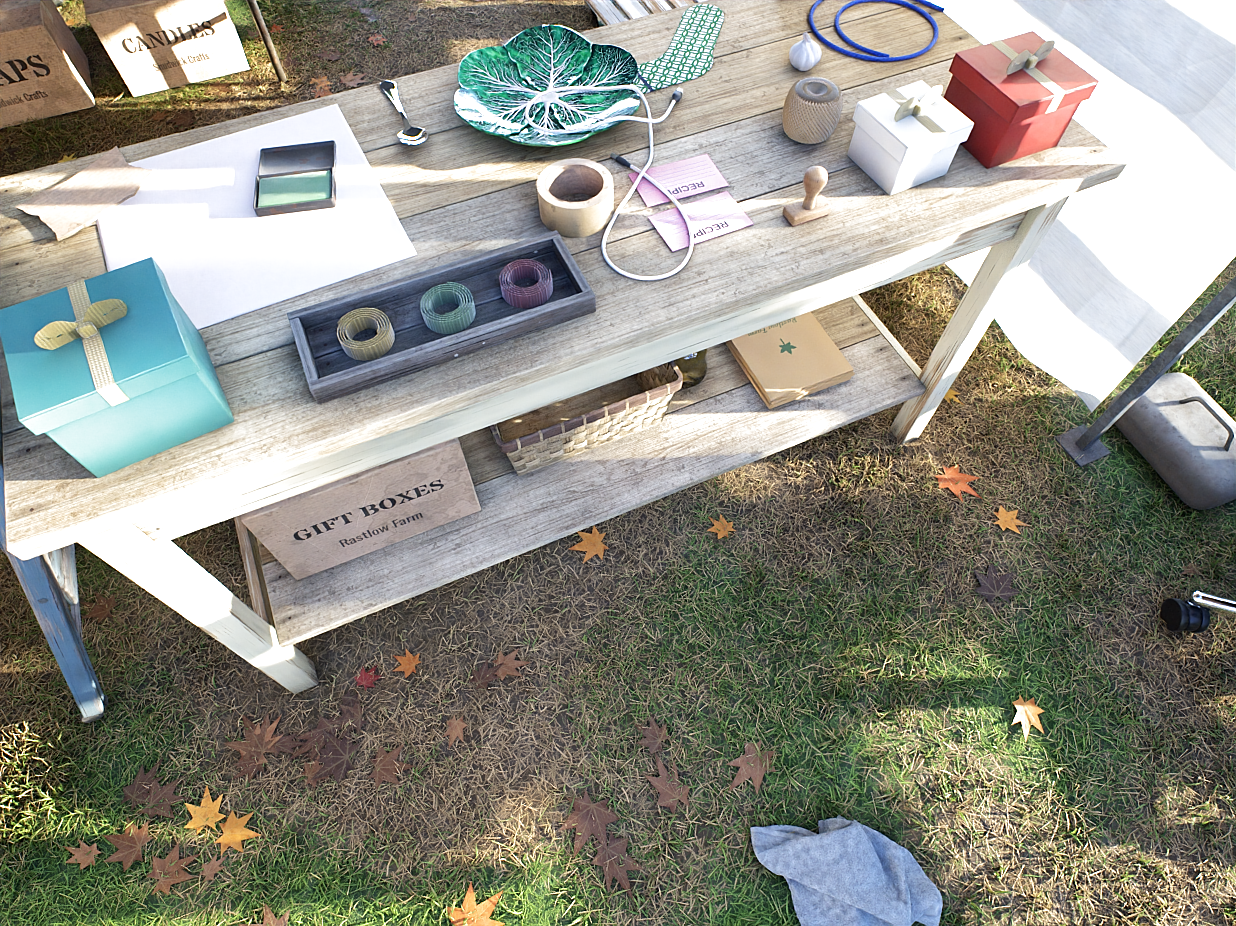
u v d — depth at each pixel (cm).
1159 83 135.1
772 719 143.9
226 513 97.7
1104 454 173.7
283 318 95.8
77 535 81.8
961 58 106.5
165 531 95.5
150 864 131.8
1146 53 135.1
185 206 106.6
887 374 161.4
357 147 113.1
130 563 94.6
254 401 89.1
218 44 244.6
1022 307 181.3
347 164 111.1
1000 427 175.9
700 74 122.0
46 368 76.0
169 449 85.7
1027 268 176.1
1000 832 133.5
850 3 131.9
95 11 225.3
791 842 130.0
